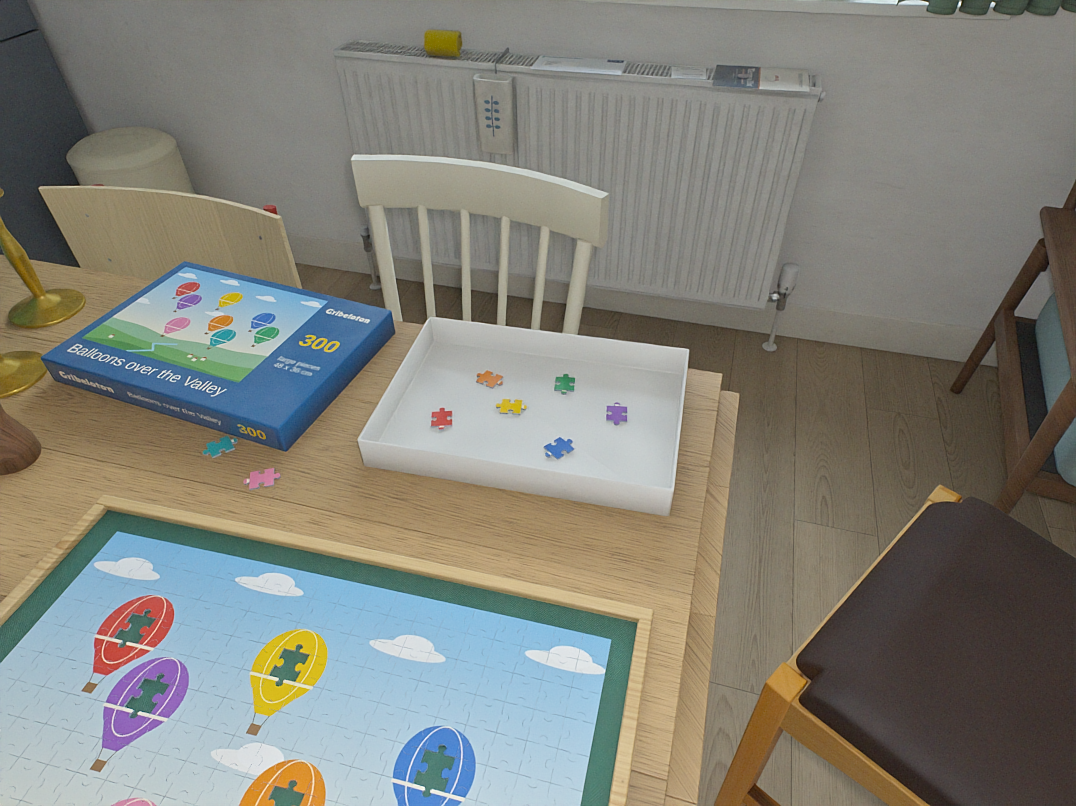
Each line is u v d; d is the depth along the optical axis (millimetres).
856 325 2057
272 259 1091
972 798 768
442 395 827
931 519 1044
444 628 599
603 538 676
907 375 2003
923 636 878
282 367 816
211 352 838
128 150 2057
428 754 526
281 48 1997
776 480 1717
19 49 2082
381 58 1800
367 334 863
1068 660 865
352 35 1917
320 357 829
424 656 581
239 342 852
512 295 2323
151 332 869
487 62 1753
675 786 539
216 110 2188
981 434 1827
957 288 1922
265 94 2106
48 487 733
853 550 1565
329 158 2189
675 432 777
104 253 1172
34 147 2170
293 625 603
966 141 1685
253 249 1098
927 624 889
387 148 1963
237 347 845
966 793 771
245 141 2233
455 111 1840
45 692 565
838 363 2046
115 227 1140
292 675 573
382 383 849
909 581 942
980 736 801
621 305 2232
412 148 1946
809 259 1979
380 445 719
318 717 545
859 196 1831
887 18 1569
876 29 1587
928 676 844
